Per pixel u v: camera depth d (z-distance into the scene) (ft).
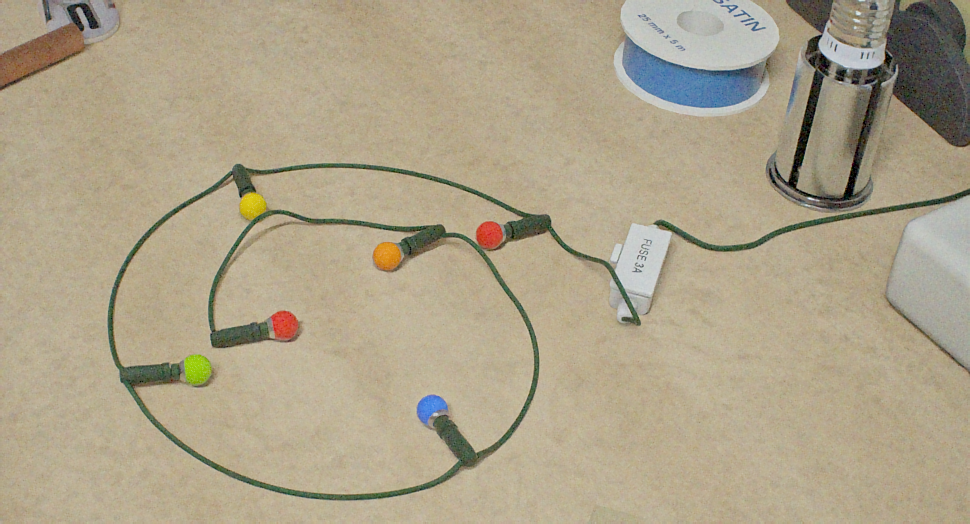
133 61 2.430
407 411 1.881
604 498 1.796
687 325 2.042
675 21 2.465
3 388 1.853
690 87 2.412
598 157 2.321
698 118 2.424
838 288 2.126
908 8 2.456
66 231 2.093
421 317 2.015
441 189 2.230
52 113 2.305
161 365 1.865
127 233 2.100
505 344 1.987
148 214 2.135
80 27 2.464
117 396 1.860
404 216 2.175
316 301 2.023
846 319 2.076
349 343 1.966
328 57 2.478
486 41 2.551
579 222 2.195
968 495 1.838
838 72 2.147
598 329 2.023
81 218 2.117
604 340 2.007
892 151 2.399
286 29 2.535
